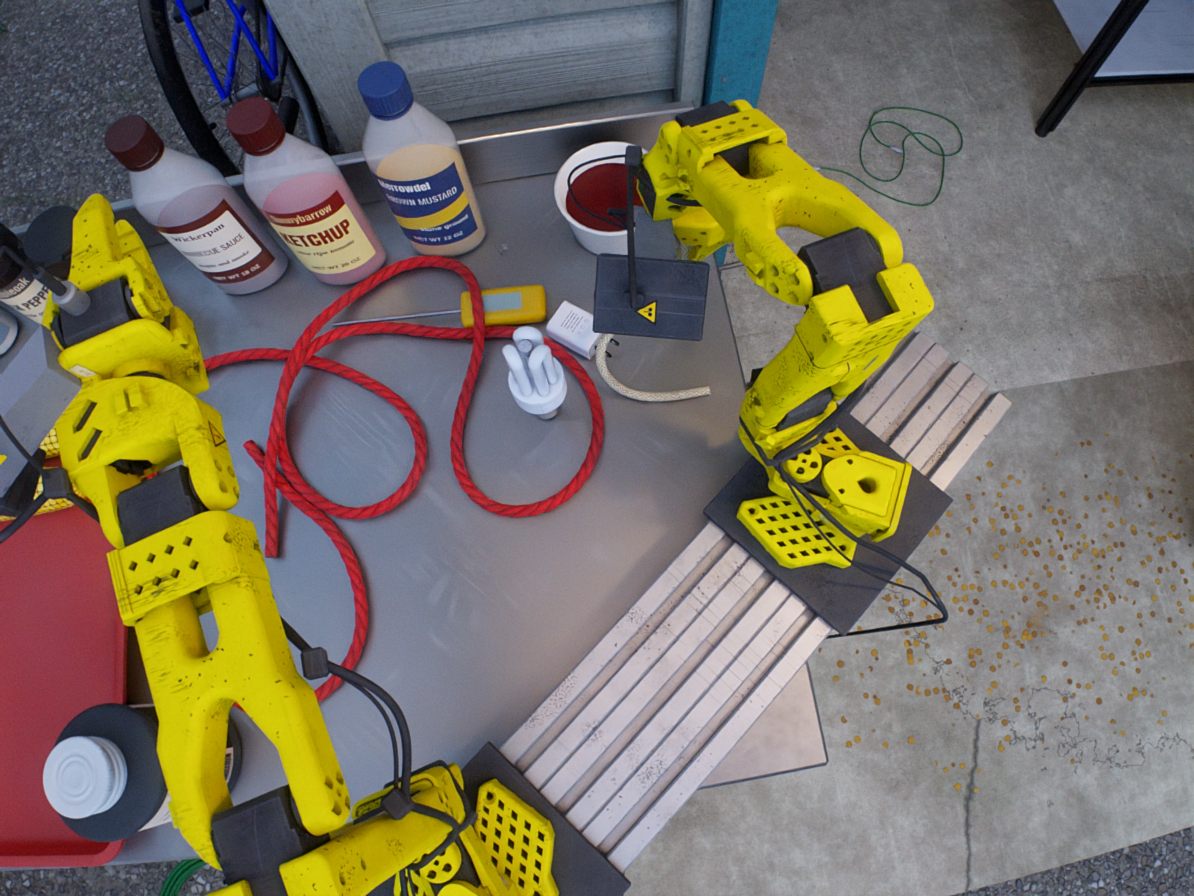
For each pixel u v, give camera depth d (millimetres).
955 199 1699
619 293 405
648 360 601
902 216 1685
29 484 280
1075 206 1694
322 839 249
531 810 451
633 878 1279
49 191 1754
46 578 549
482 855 407
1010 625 1403
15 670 526
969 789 1314
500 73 616
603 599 544
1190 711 1343
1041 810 1298
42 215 512
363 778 508
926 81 1810
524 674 529
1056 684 1367
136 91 1847
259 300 624
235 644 255
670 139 375
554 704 484
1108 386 1552
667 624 499
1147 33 1579
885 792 1316
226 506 276
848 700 1367
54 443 553
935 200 1698
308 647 280
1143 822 1284
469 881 391
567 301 594
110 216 303
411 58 588
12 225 1725
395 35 556
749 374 1568
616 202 613
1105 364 1568
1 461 256
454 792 389
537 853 435
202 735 248
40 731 513
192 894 1267
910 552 505
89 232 288
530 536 559
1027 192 1706
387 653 534
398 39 560
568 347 599
